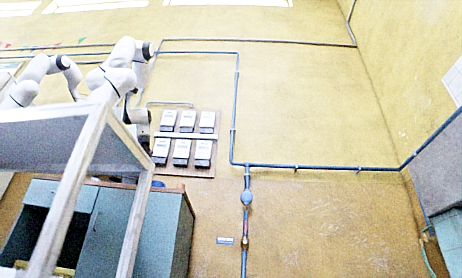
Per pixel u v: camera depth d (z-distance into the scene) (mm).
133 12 3464
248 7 3419
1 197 1887
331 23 3180
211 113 2253
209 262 1624
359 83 2536
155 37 3065
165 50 2903
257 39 2929
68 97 2529
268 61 2741
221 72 2655
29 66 1338
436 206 938
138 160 984
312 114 2313
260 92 2480
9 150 1111
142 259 1203
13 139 1018
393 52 2112
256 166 1961
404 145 1933
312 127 2230
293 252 1645
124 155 1041
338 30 3088
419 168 1053
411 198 1793
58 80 2694
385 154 2050
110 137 936
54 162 1167
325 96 2437
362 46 2749
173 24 3219
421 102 1732
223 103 2410
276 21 3201
